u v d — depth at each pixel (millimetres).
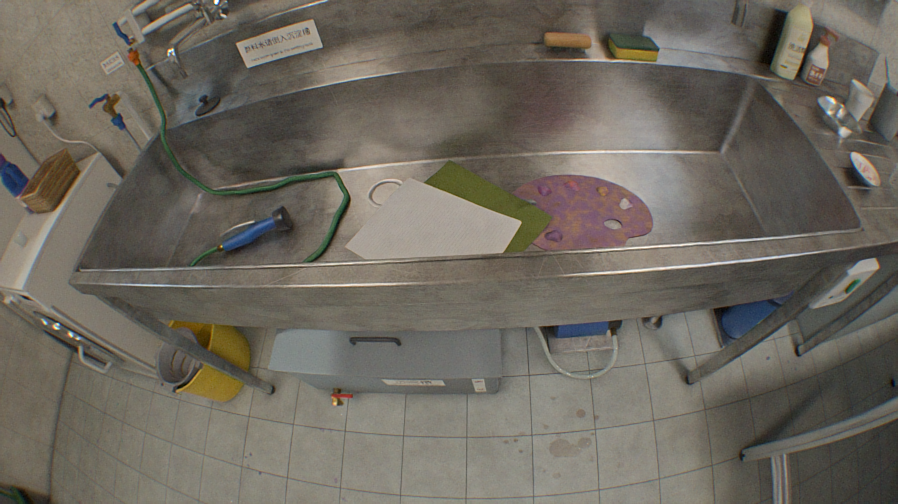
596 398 1037
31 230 669
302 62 703
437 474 963
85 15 471
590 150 790
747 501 701
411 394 1127
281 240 752
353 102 709
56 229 655
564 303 493
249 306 539
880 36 378
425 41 675
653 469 864
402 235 715
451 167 806
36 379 989
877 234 305
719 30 568
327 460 1012
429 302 412
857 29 412
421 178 804
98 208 834
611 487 860
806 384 862
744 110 626
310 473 986
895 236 291
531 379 1108
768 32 531
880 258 573
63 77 593
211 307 560
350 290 394
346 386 1017
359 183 822
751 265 342
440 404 1097
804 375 885
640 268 353
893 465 449
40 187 602
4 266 603
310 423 1092
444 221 722
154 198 724
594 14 600
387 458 1006
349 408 1116
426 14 624
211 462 1004
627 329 1154
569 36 614
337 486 957
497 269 376
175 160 757
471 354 848
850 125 451
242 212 827
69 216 708
